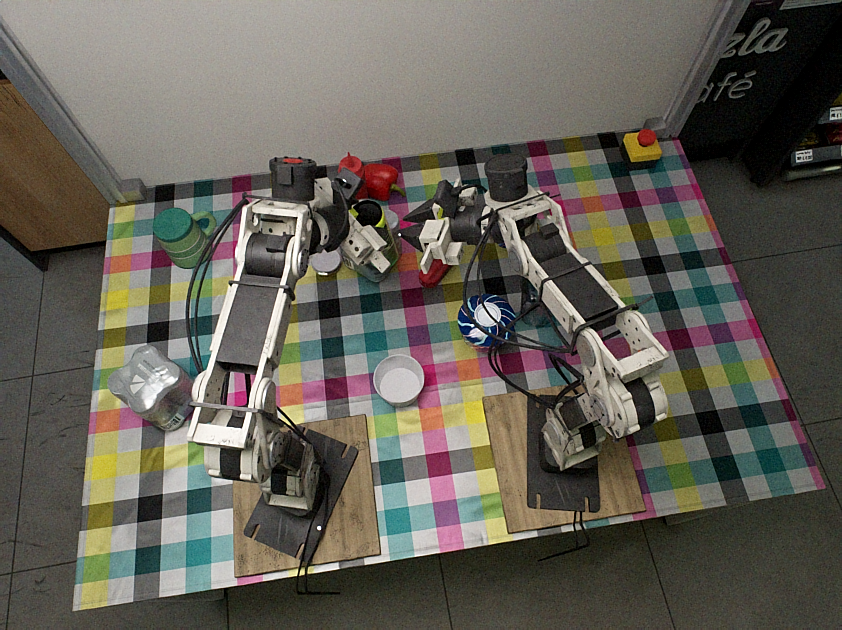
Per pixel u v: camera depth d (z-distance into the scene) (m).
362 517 1.043
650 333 0.698
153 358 1.039
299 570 0.993
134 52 1.048
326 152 1.354
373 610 1.623
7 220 1.829
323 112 1.244
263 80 1.146
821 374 1.920
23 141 1.569
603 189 1.365
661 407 0.717
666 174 1.384
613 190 1.364
